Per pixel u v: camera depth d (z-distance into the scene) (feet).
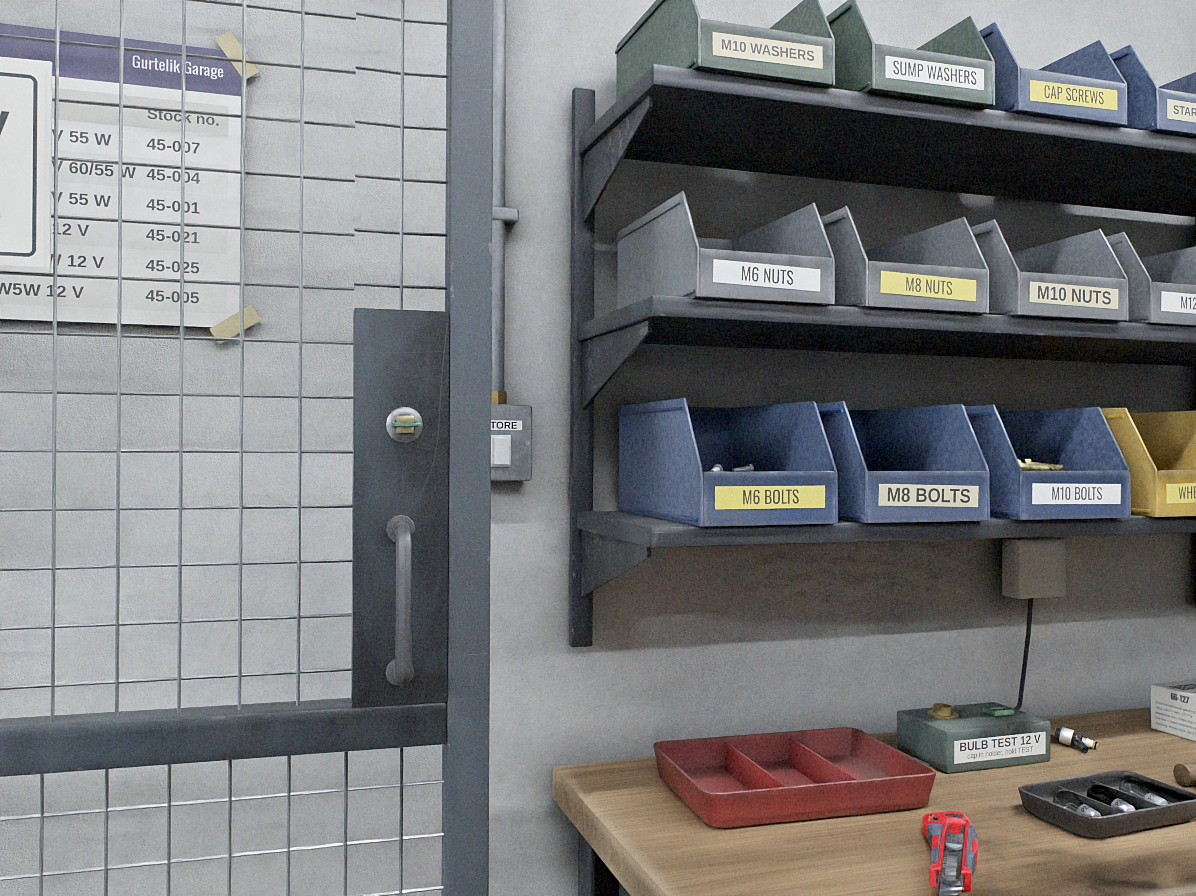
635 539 3.237
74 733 2.753
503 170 3.787
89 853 3.396
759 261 3.201
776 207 4.231
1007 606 4.599
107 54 3.395
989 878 2.868
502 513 3.852
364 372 2.964
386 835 3.709
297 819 3.610
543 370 3.906
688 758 3.758
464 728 3.038
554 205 3.923
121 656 3.429
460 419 3.039
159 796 3.466
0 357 3.318
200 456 3.512
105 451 2.833
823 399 4.299
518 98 3.879
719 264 3.155
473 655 3.046
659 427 3.465
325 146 3.650
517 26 3.879
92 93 3.380
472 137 3.052
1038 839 3.157
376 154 3.707
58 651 3.369
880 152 3.815
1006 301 3.568
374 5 3.707
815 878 2.862
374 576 2.969
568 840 3.931
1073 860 2.997
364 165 3.693
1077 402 4.731
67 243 3.355
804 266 3.251
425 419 3.011
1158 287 3.726
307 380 3.626
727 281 3.164
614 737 3.993
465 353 3.044
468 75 3.050
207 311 3.492
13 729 2.716
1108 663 4.783
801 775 3.725
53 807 3.362
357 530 2.956
